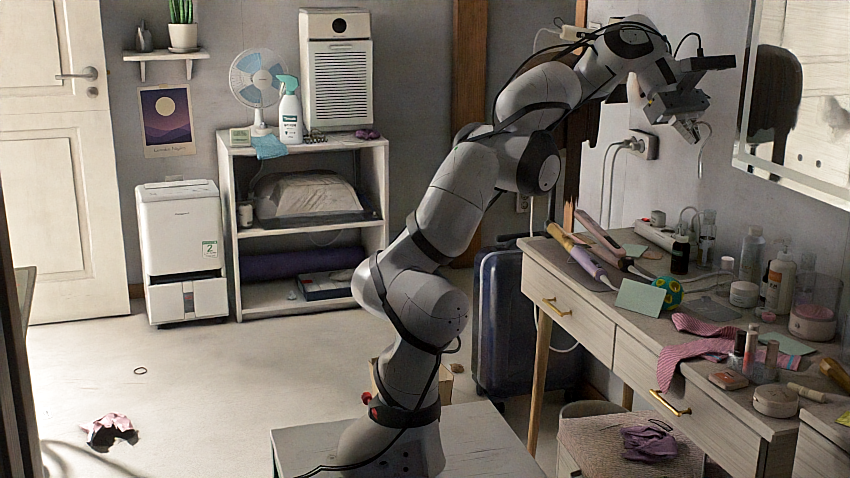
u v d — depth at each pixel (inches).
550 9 169.26
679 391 74.14
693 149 99.73
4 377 23.52
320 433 74.14
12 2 135.05
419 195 172.50
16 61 137.59
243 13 152.91
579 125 95.46
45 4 136.46
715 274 91.13
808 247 84.26
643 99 108.24
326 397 128.69
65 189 145.29
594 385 126.64
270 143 146.12
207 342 145.11
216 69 154.31
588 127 96.81
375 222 153.85
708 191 97.87
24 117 140.17
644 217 110.43
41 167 143.21
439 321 61.96
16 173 142.35
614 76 76.89
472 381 133.58
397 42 162.37
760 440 64.95
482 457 71.03
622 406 110.76
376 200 158.08
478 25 163.49
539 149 66.76
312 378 134.00
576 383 126.39
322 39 149.28
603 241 94.54
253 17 153.60
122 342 144.83
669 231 100.25
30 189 143.69
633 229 105.16
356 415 124.07
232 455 114.50
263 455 114.57
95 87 141.97
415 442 66.87
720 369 72.19
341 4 157.38
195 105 155.04
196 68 153.28
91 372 135.14
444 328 62.23
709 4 94.76
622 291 83.84
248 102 157.59
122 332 148.34
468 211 64.99
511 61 170.01
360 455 66.67
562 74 70.06
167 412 124.36
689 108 76.37
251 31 154.18
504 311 119.01
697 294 86.81
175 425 121.18
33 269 91.40
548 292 95.82
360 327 151.02
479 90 167.27
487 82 169.81
